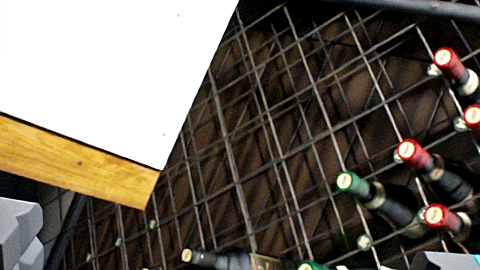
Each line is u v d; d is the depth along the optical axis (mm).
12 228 82
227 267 939
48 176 590
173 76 674
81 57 574
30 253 93
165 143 694
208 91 1416
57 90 564
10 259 81
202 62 702
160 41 644
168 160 1426
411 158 714
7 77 520
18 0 506
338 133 1144
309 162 1165
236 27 1377
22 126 552
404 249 981
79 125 595
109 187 656
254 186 1233
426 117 1035
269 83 1300
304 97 1226
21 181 1386
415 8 823
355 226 1055
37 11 523
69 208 1632
